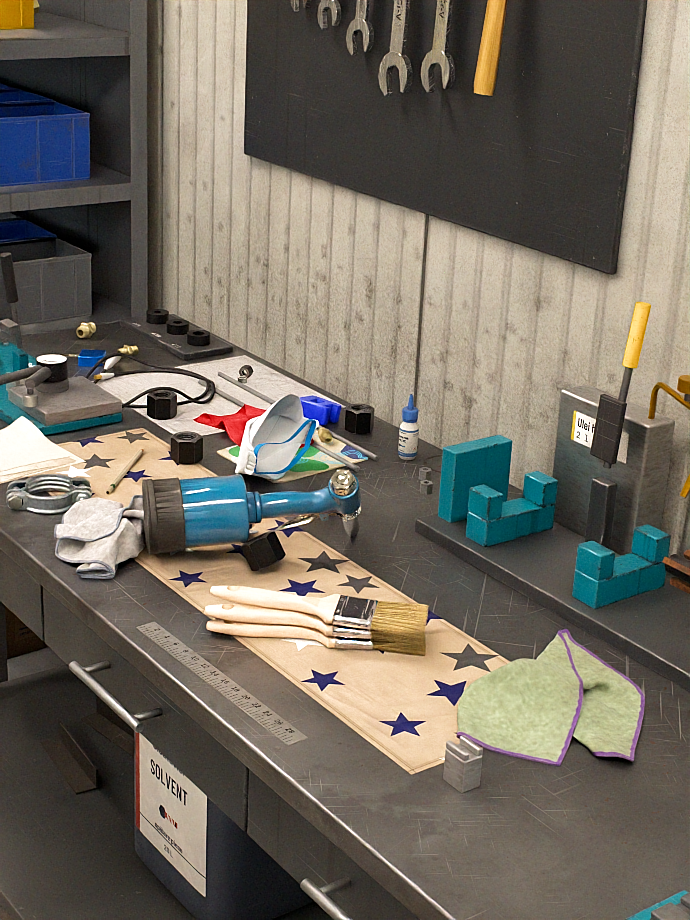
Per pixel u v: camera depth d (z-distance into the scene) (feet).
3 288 9.459
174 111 9.347
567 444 6.603
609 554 5.890
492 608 6.063
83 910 7.665
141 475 7.162
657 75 6.175
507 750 5.084
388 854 4.537
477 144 7.076
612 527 6.470
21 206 9.143
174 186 9.514
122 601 5.971
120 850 8.137
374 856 4.545
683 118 6.106
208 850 7.353
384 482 7.229
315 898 4.791
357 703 5.331
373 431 7.861
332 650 5.677
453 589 6.204
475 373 7.460
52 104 9.761
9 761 8.872
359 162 7.841
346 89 7.817
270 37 8.287
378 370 8.112
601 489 6.325
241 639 5.723
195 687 5.386
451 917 4.283
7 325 8.098
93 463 7.273
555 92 6.603
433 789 4.865
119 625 5.786
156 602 5.976
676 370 6.385
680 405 6.403
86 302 9.839
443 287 7.539
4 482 7.010
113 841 8.207
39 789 8.624
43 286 9.618
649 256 6.391
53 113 9.785
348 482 6.162
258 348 9.056
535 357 7.084
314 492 6.299
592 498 6.379
